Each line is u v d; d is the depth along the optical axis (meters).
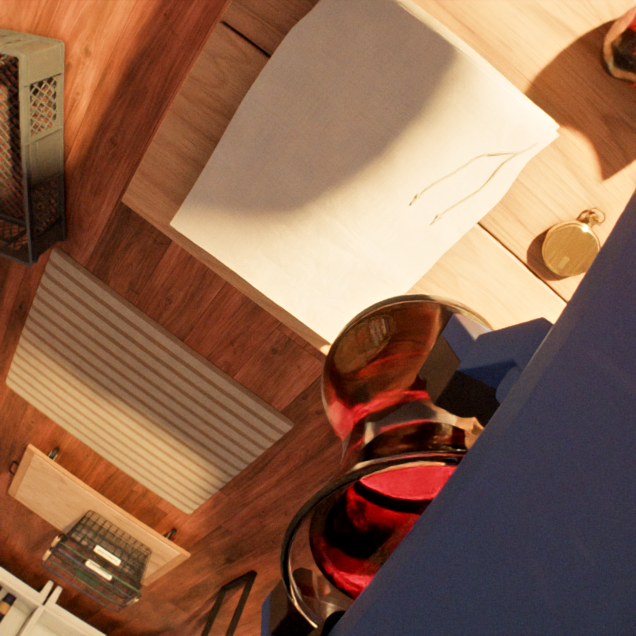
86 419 2.095
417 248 0.438
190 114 0.469
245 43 0.423
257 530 2.207
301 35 0.371
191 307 1.637
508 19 0.363
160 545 2.299
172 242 1.526
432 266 0.488
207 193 0.461
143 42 1.230
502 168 0.385
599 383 0.051
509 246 0.458
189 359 1.747
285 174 0.434
